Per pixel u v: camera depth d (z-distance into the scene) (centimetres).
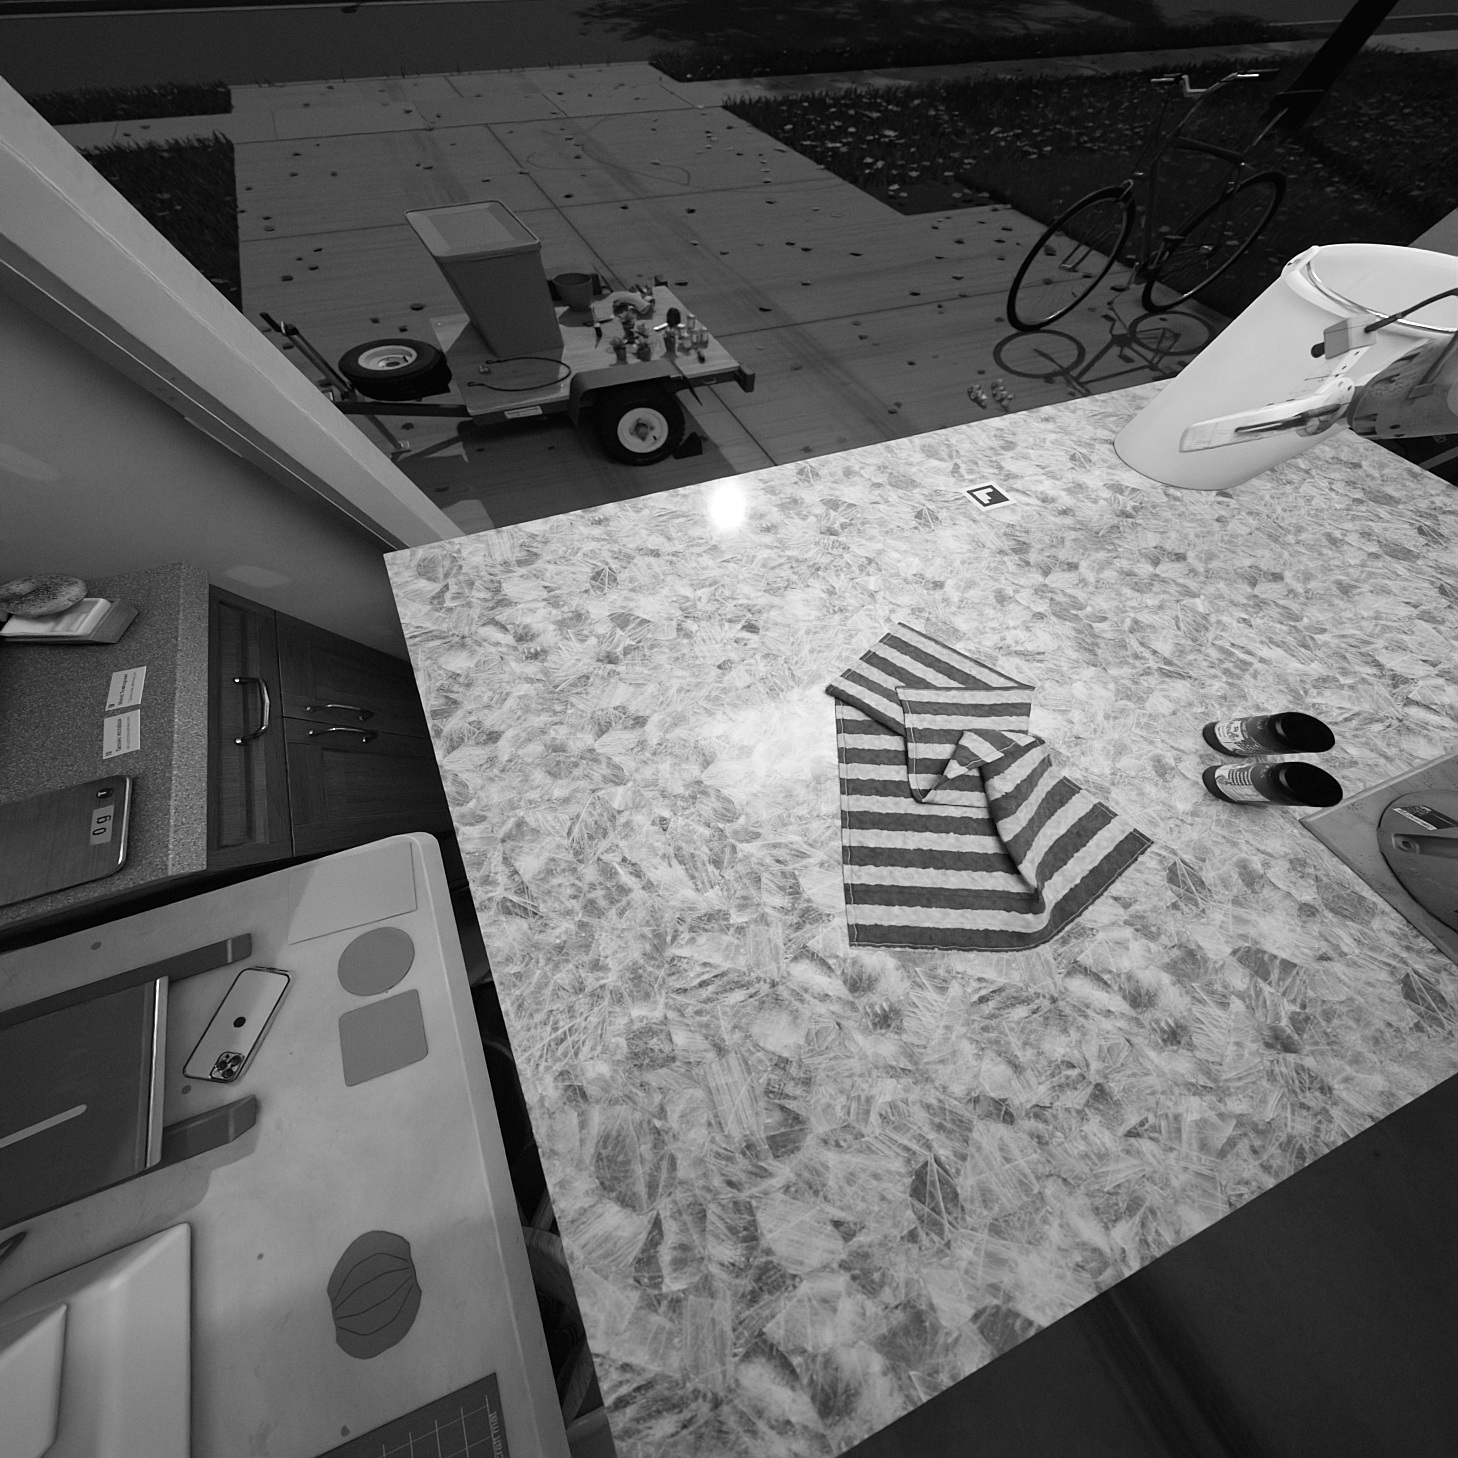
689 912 44.8
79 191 38.0
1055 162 380.9
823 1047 40.0
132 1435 36.6
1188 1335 88.0
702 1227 34.8
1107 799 50.6
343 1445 39.5
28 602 57.3
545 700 55.4
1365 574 66.4
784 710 55.2
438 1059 51.9
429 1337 42.4
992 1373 85.5
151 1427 37.5
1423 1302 90.3
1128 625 61.7
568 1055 39.6
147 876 49.4
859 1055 39.8
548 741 52.9
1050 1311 33.1
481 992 99.7
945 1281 33.7
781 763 52.0
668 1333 32.4
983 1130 37.6
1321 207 346.9
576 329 190.8
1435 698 57.0
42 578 58.7
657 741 53.1
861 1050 40.0
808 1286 33.5
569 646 59.0
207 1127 46.3
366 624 105.9
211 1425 40.0
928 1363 31.9
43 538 62.5
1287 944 44.2
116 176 345.8
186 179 352.6
